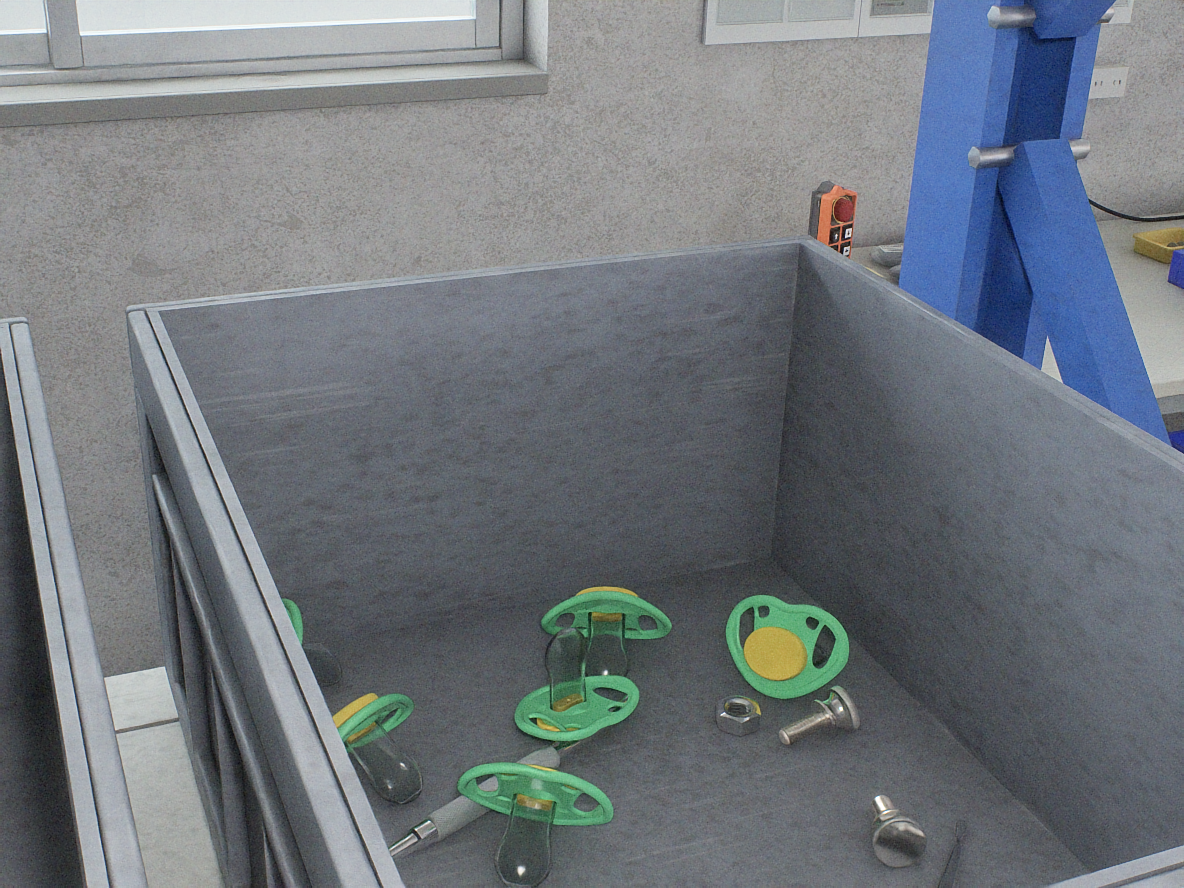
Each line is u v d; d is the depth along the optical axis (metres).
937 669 0.613
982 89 0.650
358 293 0.597
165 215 2.163
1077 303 0.637
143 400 0.554
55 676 0.353
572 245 2.434
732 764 0.589
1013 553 0.555
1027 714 0.561
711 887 0.526
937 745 0.604
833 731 0.599
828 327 0.655
